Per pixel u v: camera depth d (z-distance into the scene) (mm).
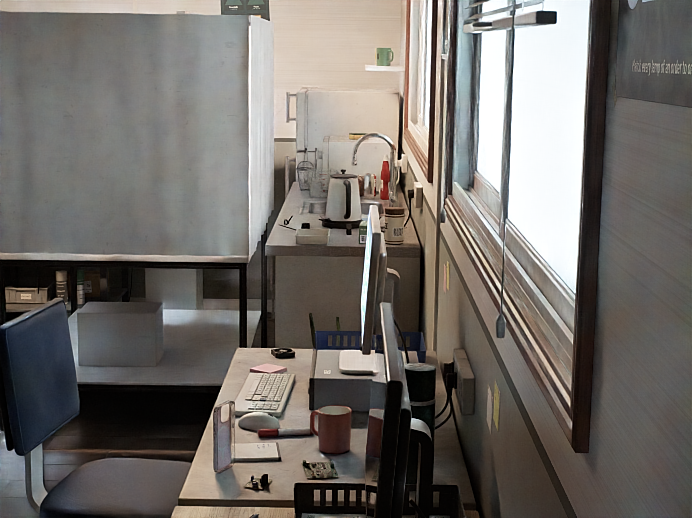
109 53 5052
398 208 4791
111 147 5119
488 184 3047
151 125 5101
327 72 7552
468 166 3453
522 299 2033
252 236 5225
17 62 5052
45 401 3444
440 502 2474
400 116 7344
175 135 5106
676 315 1064
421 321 4862
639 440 1193
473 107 3425
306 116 6945
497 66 2941
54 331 3506
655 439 1131
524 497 1961
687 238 1033
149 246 5183
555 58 1888
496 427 2333
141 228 5162
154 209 5162
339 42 7521
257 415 3027
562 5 1832
